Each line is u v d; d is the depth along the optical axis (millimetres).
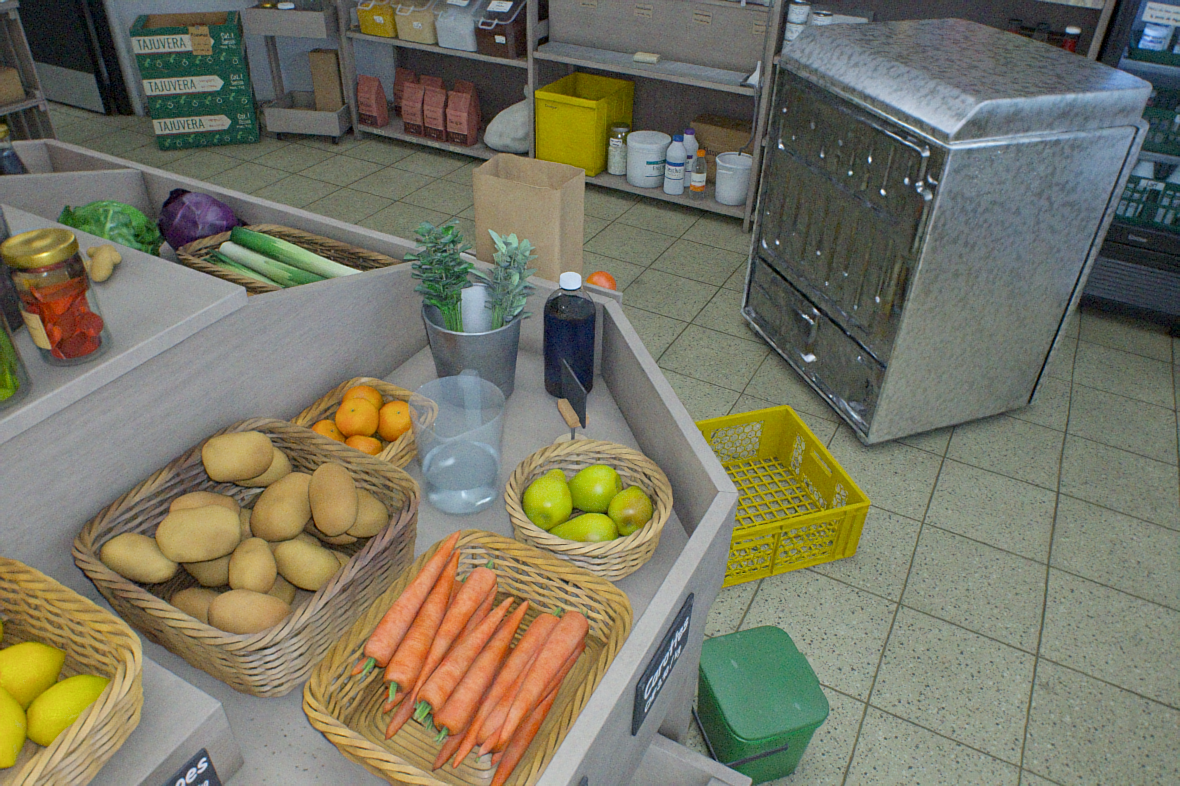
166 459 1004
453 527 1082
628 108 3857
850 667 1795
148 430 968
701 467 1000
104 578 852
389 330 1319
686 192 3643
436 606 865
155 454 987
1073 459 2381
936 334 2189
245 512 1025
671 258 3320
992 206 2003
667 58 3439
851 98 2150
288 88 4553
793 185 2480
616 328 1248
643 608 984
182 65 3940
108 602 967
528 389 1331
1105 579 2015
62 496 893
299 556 901
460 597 875
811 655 1818
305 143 4247
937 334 2191
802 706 1486
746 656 1570
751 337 2862
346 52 4041
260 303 1064
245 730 843
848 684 1761
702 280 3180
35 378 859
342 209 3611
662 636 822
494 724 781
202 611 882
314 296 1147
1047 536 2129
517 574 972
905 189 2036
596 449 1111
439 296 1238
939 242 2008
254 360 1084
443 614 870
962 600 1952
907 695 1742
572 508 1052
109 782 691
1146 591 1986
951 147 1865
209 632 801
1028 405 2587
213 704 754
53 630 776
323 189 3780
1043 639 1866
